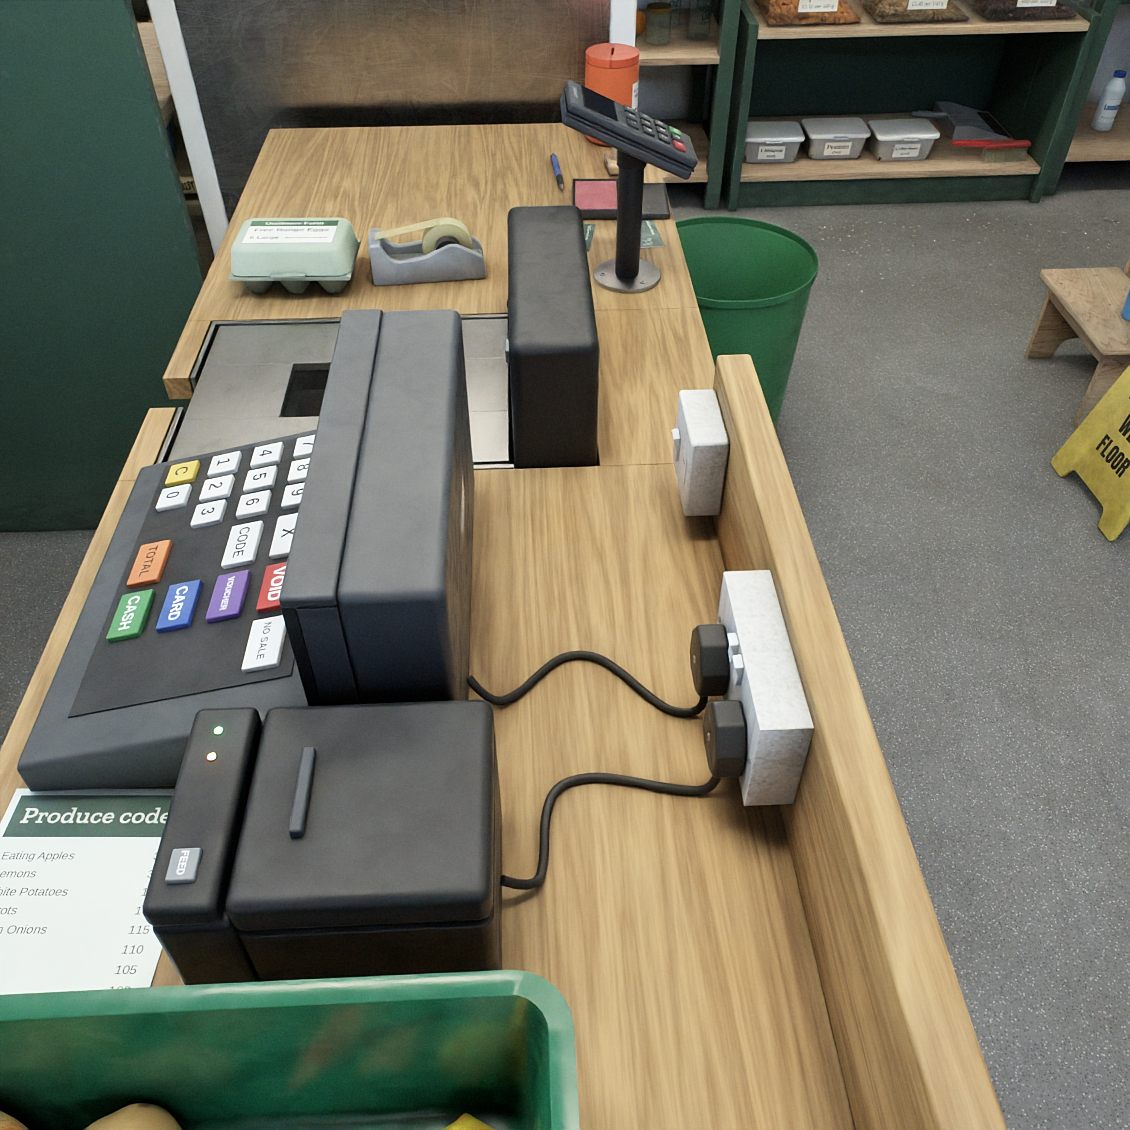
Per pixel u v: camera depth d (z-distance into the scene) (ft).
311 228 4.294
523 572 3.103
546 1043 1.734
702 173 11.448
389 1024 1.808
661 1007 2.145
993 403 8.844
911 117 12.579
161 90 6.153
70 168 5.824
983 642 6.828
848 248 10.958
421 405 2.583
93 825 2.467
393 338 2.818
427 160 5.382
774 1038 2.098
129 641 2.674
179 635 2.646
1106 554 7.448
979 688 6.541
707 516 3.288
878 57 12.233
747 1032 2.107
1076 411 8.750
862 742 2.057
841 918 2.001
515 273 3.502
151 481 3.211
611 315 4.213
